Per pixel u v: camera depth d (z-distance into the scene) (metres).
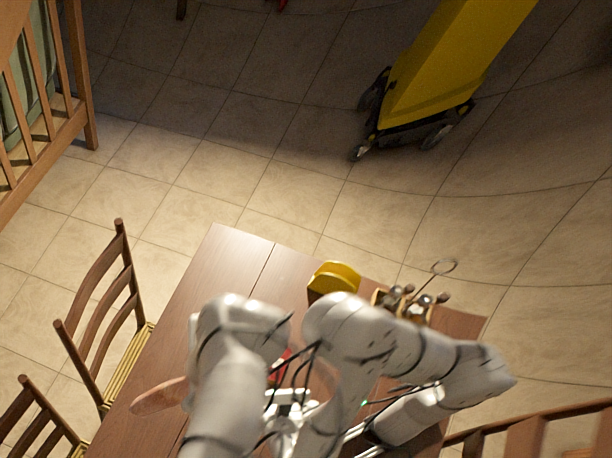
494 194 2.063
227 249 1.235
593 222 1.961
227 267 1.216
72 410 1.952
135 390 1.132
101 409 1.466
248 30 2.565
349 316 0.493
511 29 1.979
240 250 1.229
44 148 2.065
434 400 0.791
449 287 1.951
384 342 0.486
